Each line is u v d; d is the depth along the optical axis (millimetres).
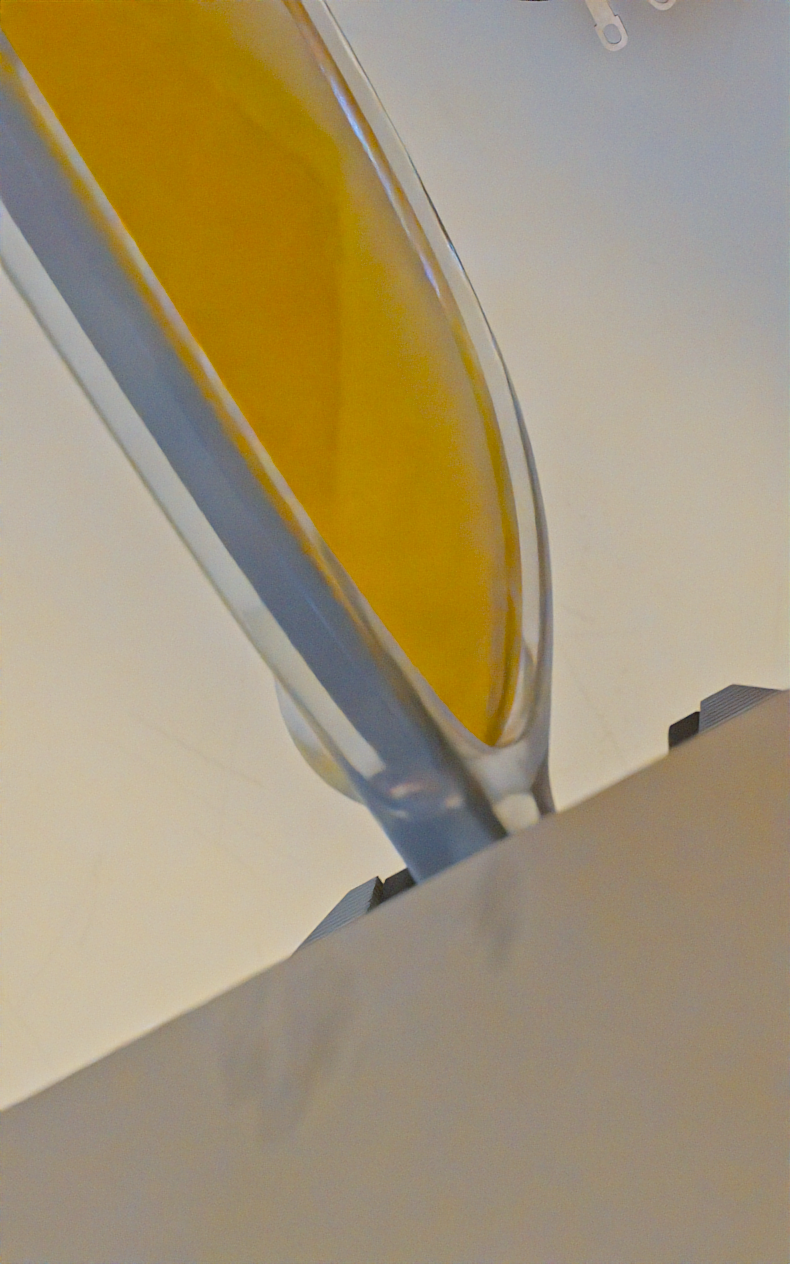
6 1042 382
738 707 103
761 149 308
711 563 330
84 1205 51
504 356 325
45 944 374
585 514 331
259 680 350
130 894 368
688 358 320
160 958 371
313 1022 51
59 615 352
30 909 372
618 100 309
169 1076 53
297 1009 52
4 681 358
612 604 335
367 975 52
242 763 356
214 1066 53
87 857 367
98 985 375
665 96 308
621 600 335
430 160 317
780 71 304
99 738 359
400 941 52
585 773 346
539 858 51
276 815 358
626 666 338
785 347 317
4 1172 55
